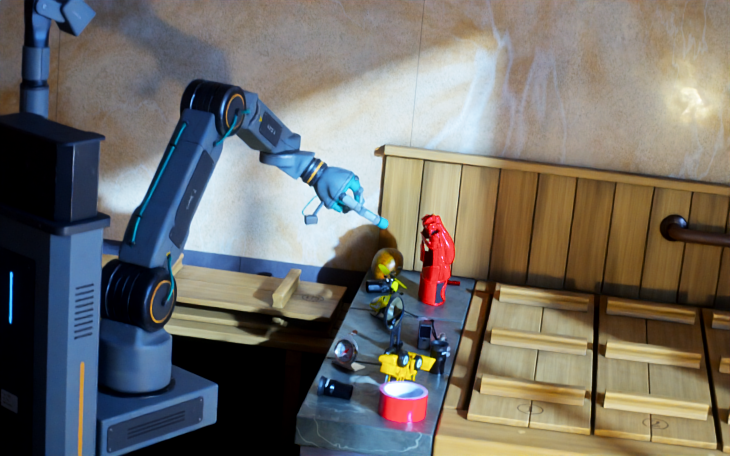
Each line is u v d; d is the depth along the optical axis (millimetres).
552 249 4039
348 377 3383
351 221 4102
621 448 3145
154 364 2968
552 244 4036
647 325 3821
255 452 4229
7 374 2799
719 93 3891
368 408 3234
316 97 4029
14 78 4121
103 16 4045
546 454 3113
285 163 3367
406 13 3942
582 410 3281
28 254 2707
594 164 3980
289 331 3888
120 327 2954
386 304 3726
